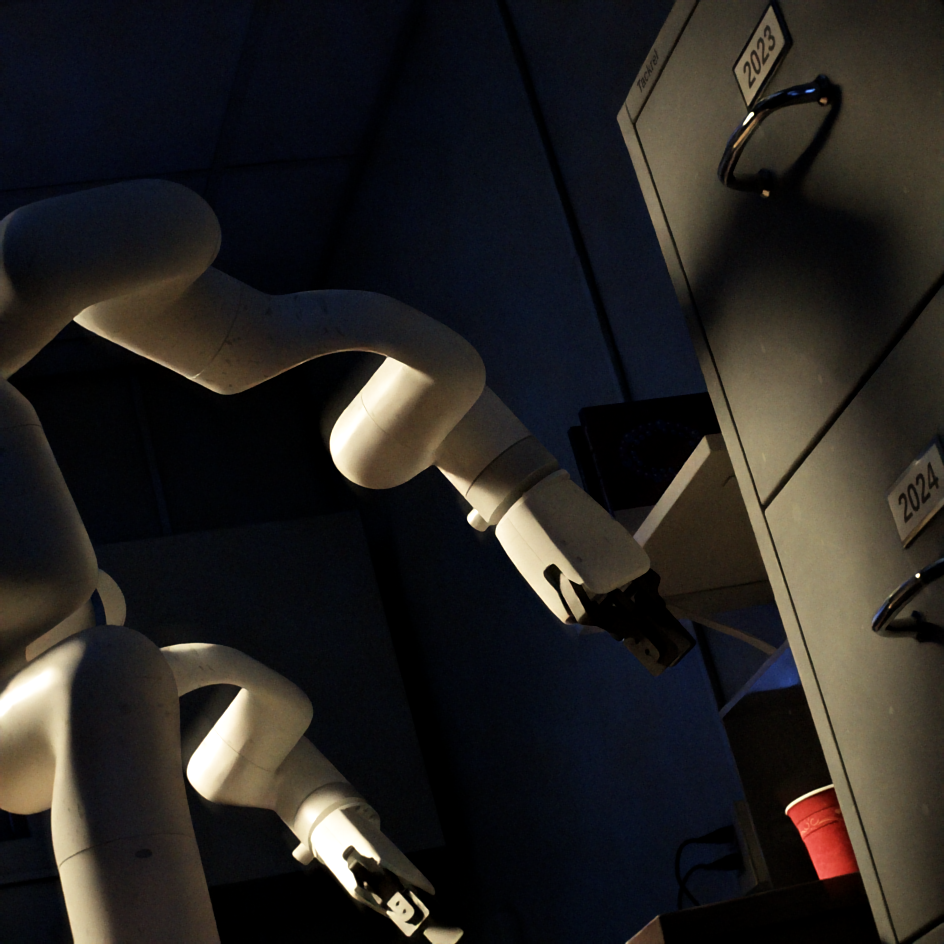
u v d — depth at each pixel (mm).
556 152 3603
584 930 3932
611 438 3001
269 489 5039
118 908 1510
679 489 2645
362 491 4856
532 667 4012
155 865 1525
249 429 5091
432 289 4258
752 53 1543
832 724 1567
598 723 3750
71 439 4983
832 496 1527
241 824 4334
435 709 4573
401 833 4398
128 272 1657
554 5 3529
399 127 4318
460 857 4545
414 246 4324
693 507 2693
